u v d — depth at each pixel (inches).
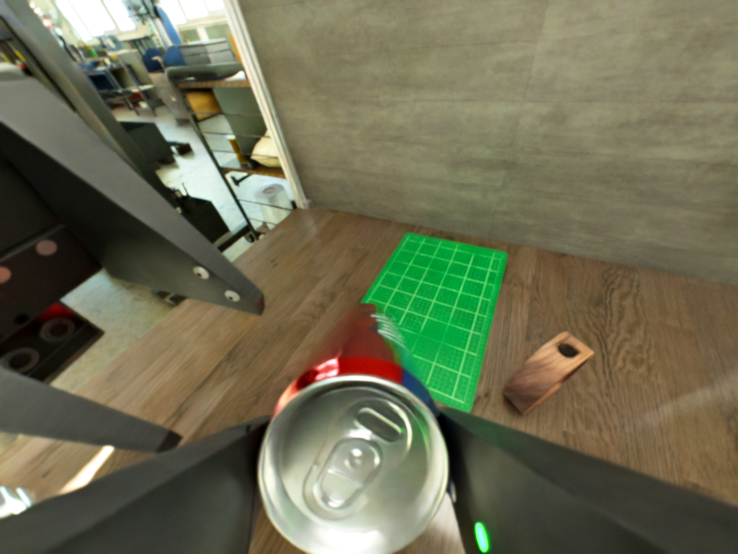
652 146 18.82
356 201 34.92
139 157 53.33
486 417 17.46
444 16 18.92
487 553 2.25
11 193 3.40
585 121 19.48
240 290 4.33
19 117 2.97
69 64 42.57
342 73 24.64
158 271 4.35
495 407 17.83
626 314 21.66
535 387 14.41
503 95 20.53
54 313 5.43
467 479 2.67
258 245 33.69
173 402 20.36
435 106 23.13
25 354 5.05
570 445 15.96
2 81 2.98
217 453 2.19
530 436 2.33
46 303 3.95
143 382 21.82
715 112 16.51
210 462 2.09
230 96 48.96
